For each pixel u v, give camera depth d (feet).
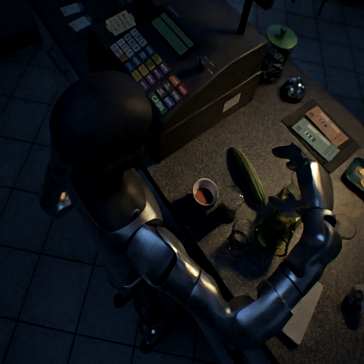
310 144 3.086
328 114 3.331
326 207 1.689
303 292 1.611
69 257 5.265
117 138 1.237
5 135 6.334
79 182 1.702
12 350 4.534
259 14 9.183
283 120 3.231
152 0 2.925
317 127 3.225
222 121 3.166
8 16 6.987
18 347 4.559
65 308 4.878
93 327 4.784
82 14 3.777
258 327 1.586
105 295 5.023
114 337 4.744
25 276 5.052
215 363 4.702
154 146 2.670
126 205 1.662
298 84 3.289
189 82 2.561
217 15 2.874
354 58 8.599
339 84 8.009
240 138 3.079
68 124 1.181
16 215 5.537
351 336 2.270
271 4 2.404
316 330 2.270
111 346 4.682
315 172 1.729
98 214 1.633
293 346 2.204
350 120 3.333
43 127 6.515
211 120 2.983
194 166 2.869
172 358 4.679
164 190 2.717
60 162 1.956
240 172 2.882
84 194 1.672
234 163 2.926
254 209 2.707
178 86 2.542
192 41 2.705
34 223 5.496
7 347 4.548
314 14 9.465
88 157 1.214
